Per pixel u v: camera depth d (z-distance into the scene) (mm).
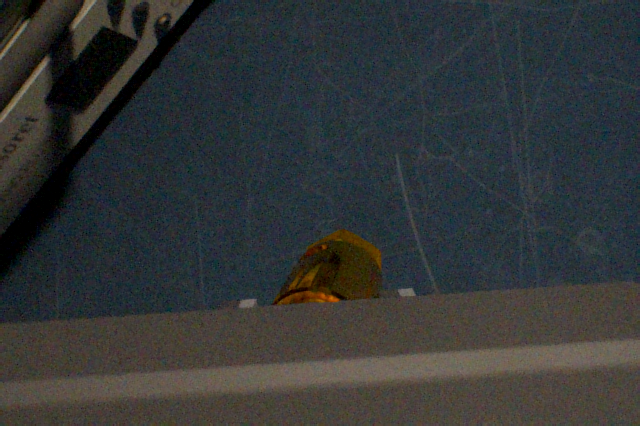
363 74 316
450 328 104
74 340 109
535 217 289
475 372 95
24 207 357
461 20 303
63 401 95
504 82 296
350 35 319
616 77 282
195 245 339
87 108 336
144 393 95
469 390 92
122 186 355
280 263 324
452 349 97
